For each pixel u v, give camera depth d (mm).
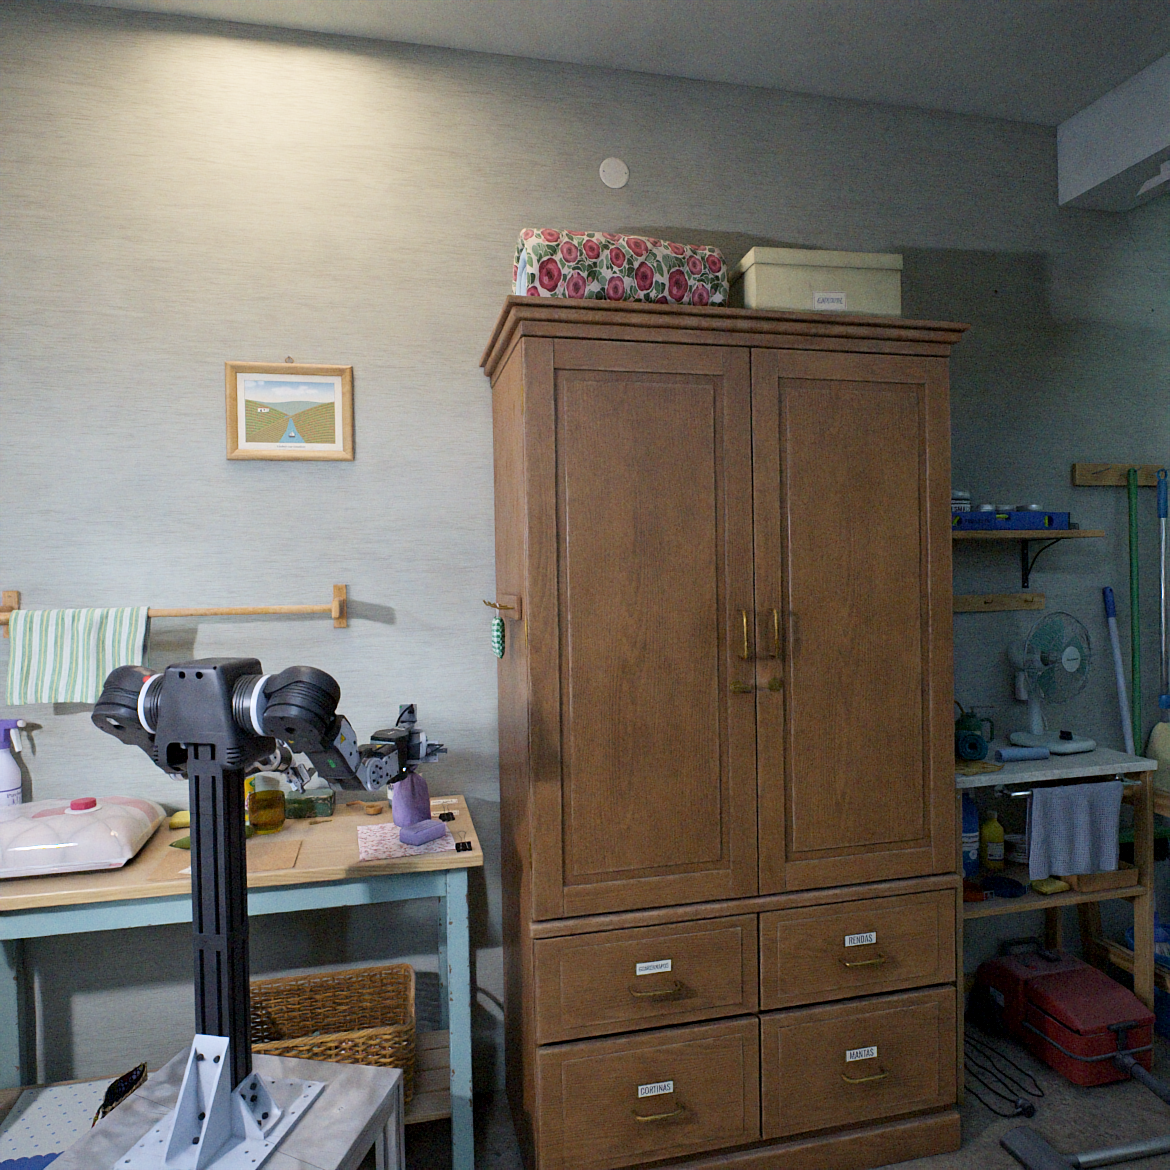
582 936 1717
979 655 2527
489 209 2176
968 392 2513
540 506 1692
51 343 1941
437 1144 1985
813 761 1839
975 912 2103
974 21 2075
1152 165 2326
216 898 1321
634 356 1737
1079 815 2082
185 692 1285
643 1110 1747
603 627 1726
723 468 1791
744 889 1800
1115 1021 2126
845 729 1856
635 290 1877
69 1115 1761
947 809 1916
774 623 1780
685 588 1767
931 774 1907
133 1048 1989
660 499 1754
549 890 1701
